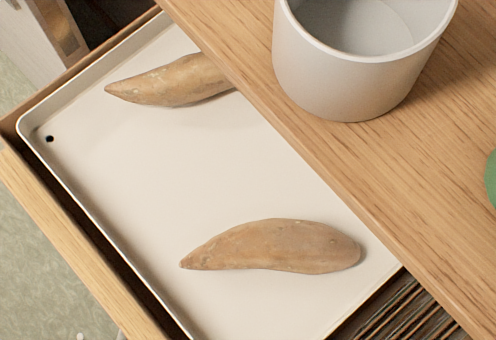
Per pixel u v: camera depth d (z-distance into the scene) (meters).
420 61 0.311
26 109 0.749
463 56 0.374
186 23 0.383
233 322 0.708
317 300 0.715
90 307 1.611
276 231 0.684
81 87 0.773
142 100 0.739
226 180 0.756
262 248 0.682
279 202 0.748
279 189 0.753
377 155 0.357
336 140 0.360
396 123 0.363
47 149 0.767
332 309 0.712
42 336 1.592
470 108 0.365
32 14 0.731
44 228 0.793
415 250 0.342
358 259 0.710
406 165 0.355
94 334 1.592
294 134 0.361
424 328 0.735
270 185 0.754
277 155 0.765
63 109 0.780
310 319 0.709
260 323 0.708
